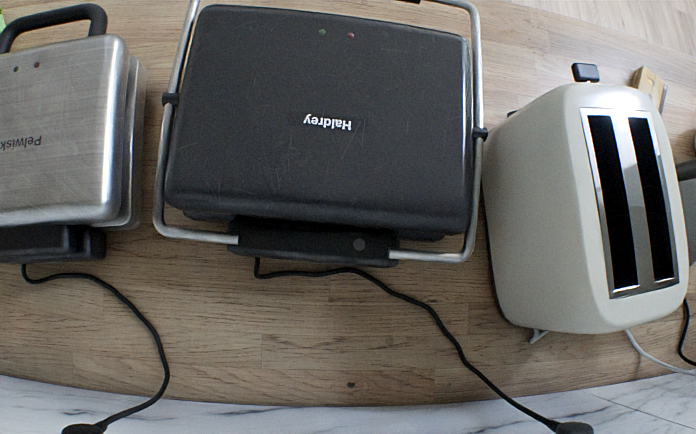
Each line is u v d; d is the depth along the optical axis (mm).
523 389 510
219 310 481
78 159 373
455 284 517
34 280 450
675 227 357
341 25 412
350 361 491
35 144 369
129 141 443
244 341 480
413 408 475
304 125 393
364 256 440
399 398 491
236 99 389
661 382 496
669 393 438
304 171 387
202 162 377
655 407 394
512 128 443
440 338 506
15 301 450
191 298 479
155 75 509
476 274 522
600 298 336
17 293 451
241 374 474
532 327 461
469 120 417
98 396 426
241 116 387
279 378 479
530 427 386
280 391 477
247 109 389
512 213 451
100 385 451
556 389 515
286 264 498
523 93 566
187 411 421
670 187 362
